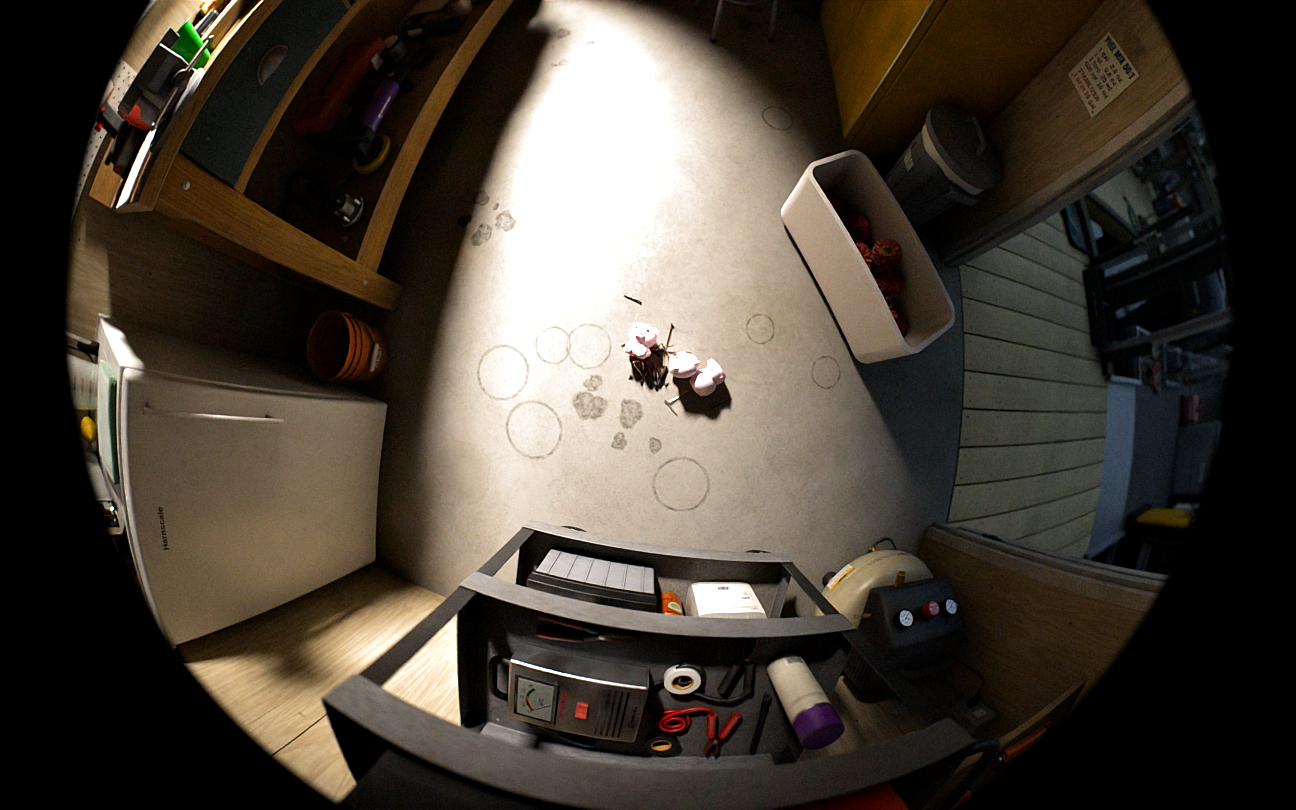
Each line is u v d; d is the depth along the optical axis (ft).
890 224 2.933
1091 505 2.618
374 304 3.161
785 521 2.968
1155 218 4.175
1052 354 3.276
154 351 0.962
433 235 3.649
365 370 3.006
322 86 2.533
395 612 2.153
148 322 1.244
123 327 0.815
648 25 4.444
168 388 0.810
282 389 1.927
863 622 1.997
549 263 3.557
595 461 3.122
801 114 4.032
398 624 2.010
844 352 3.341
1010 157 2.352
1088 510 2.606
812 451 3.123
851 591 2.250
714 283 3.505
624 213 3.680
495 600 1.534
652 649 1.474
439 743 0.436
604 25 4.453
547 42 4.376
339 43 2.926
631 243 3.602
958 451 3.063
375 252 3.000
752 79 4.166
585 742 1.214
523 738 1.206
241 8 0.857
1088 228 3.651
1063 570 1.093
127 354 0.635
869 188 3.000
